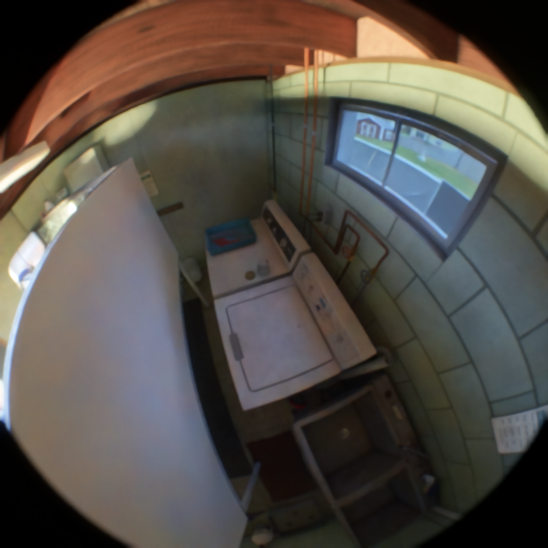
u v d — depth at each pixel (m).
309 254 1.072
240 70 0.676
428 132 0.302
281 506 0.724
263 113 1.204
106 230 0.451
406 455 0.477
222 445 1.013
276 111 1.058
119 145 0.893
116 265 0.491
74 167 0.681
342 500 0.378
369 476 0.476
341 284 1.142
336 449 0.783
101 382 0.254
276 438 1.206
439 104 0.190
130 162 0.663
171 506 0.150
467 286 0.337
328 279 0.956
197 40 0.181
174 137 1.101
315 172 0.976
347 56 0.307
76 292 0.270
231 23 0.154
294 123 0.929
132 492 0.107
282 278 1.184
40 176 0.505
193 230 1.956
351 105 0.554
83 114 0.289
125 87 0.327
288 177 1.369
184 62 0.366
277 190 1.738
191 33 0.149
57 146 0.401
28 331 0.099
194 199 1.669
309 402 1.420
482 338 0.283
